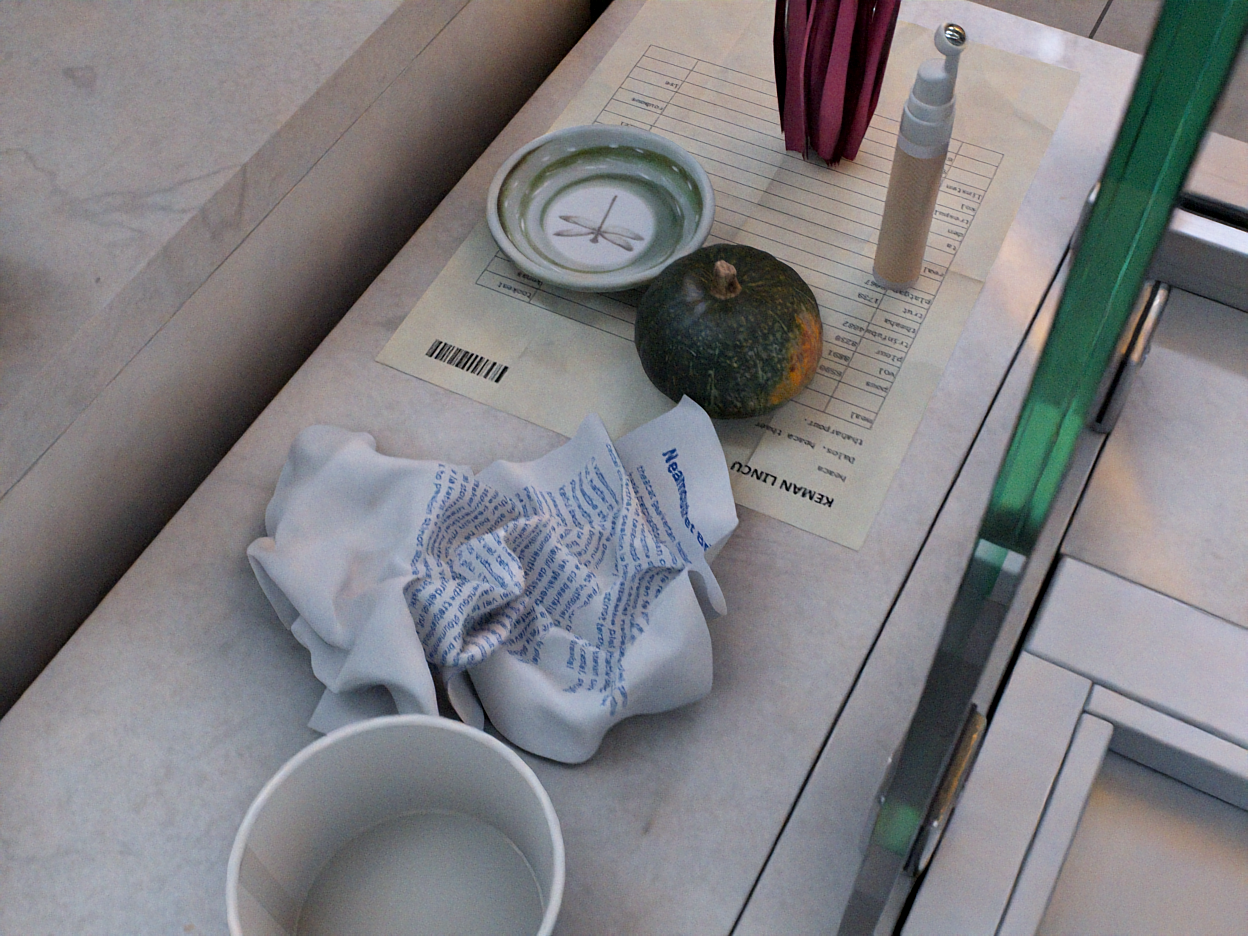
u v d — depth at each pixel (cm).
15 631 52.2
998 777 48.0
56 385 49.0
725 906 46.1
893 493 55.1
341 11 58.7
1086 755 48.4
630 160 63.7
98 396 51.3
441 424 57.2
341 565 48.8
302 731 49.6
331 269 62.2
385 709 49.7
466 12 64.0
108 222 52.0
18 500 49.6
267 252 57.3
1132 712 49.3
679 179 62.7
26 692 50.5
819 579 53.0
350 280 64.0
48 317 49.4
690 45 70.2
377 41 58.5
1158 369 58.6
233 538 54.2
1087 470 55.7
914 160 55.1
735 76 68.9
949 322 60.0
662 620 47.1
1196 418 57.1
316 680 50.8
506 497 54.9
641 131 63.3
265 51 57.3
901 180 56.2
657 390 58.0
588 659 48.7
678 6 72.0
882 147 66.1
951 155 65.7
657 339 54.5
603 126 63.5
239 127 54.8
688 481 54.0
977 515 54.6
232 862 40.6
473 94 67.5
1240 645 50.8
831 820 47.7
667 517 54.2
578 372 58.6
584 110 67.6
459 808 46.9
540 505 54.1
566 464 55.4
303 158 57.0
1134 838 48.8
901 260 59.4
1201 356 58.9
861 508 54.7
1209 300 60.7
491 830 46.9
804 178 64.9
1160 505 54.8
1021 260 62.0
